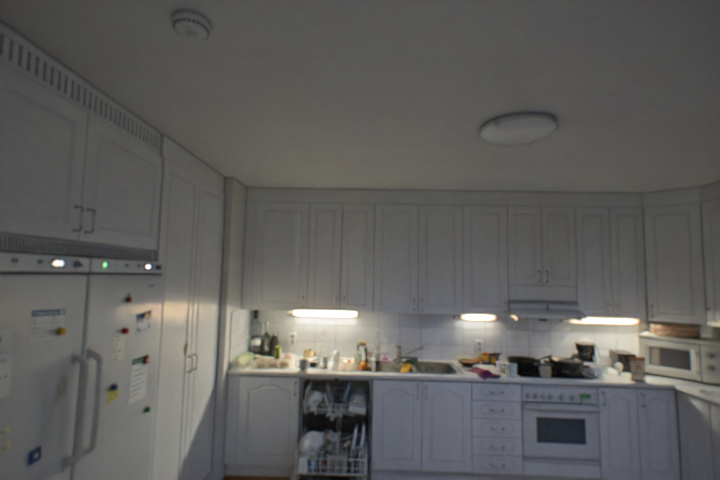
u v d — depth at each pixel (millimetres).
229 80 1682
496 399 3249
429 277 3611
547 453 3204
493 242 3623
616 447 3197
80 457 1553
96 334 1702
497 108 1901
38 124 1456
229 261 3308
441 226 3647
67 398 1548
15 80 1363
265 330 3873
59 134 1553
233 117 2078
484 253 3617
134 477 2014
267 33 1349
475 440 3227
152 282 2133
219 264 3248
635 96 1759
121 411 1891
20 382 1339
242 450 3265
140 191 2103
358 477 2920
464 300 3587
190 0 1198
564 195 3655
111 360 1805
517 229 3628
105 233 1830
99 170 1783
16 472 1336
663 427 3202
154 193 2241
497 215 3643
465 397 3256
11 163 1351
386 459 3236
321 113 2000
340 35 1350
